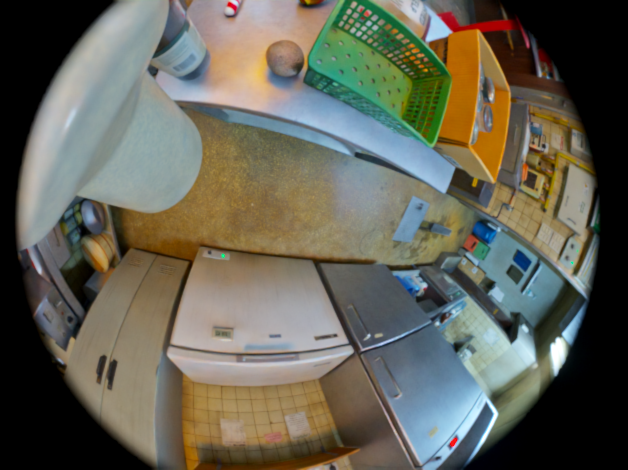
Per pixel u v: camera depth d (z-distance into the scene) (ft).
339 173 3.796
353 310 3.154
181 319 1.894
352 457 1.070
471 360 3.510
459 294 4.932
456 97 0.611
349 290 3.705
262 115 0.827
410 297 3.952
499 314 4.214
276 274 3.655
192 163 0.270
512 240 5.261
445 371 1.799
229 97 0.689
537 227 1.627
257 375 2.013
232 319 2.312
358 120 0.918
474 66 0.409
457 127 0.659
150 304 2.129
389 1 0.392
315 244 4.551
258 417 1.926
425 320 3.185
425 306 4.171
